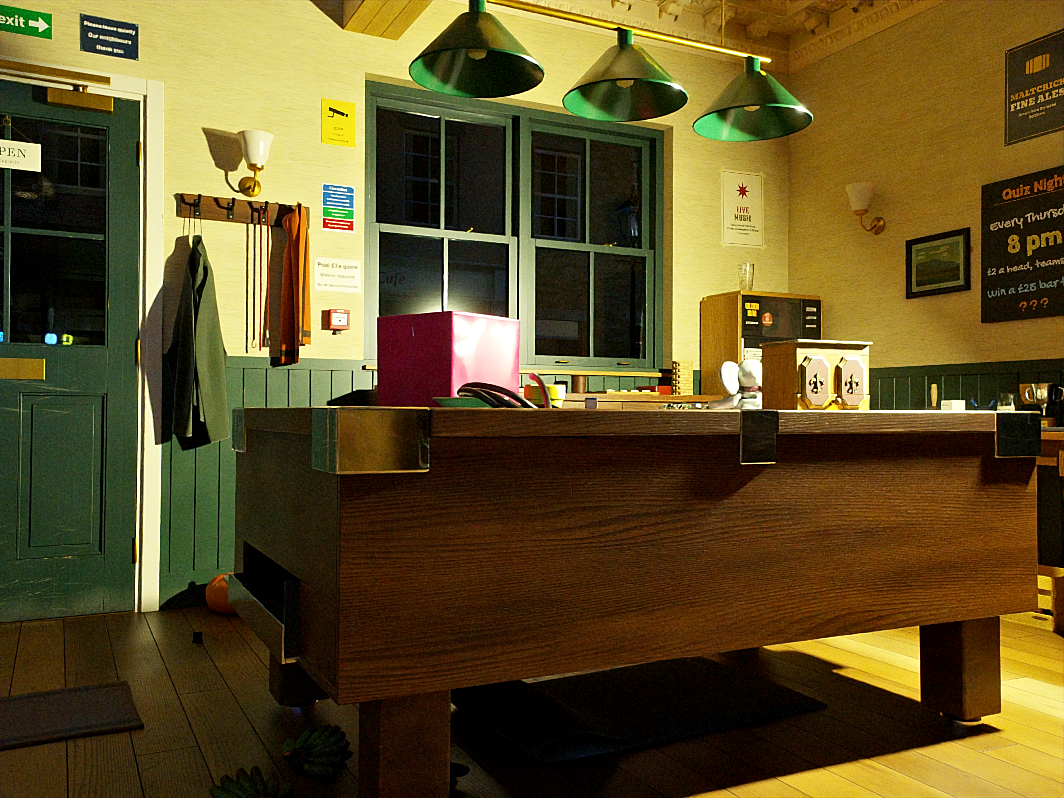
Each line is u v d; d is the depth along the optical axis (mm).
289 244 3997
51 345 3662
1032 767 2183
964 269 4299
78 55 3718
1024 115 4067
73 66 3709
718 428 1993
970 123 4305
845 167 4974
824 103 5119
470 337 2329
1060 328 3908
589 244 4875
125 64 3793
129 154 3794
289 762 2088
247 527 2420
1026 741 2353
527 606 1793
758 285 5249
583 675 2797
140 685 2778
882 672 2947
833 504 2150
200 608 3845
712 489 1996
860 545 2185
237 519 2555
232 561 3946
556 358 4776
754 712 2491
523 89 2468
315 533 1782
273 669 2533
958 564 2330
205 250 3867
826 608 2134
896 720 2492
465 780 2064
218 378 3850
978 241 4255
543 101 4649
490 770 2121
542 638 1806
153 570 3794
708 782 2062
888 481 2229
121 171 3780
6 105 3607
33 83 3646
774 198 5310
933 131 4483
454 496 1728
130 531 3773
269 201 4037
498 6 4530
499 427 1761
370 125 4399
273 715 2500
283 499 2040
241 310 3977
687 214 5036
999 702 2446
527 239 4693
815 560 2122
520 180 4680
